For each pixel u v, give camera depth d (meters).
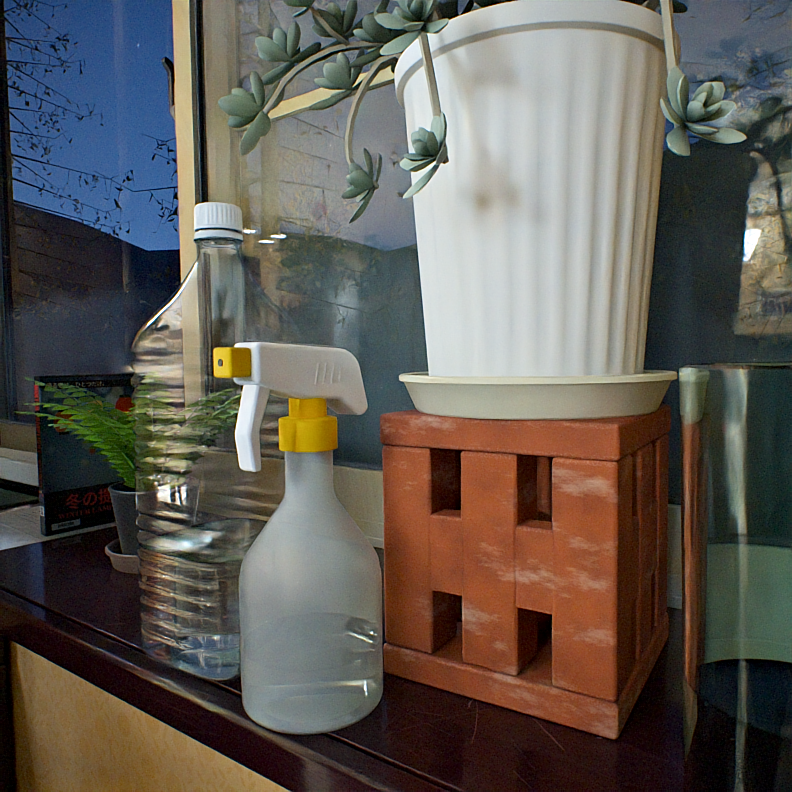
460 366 0.391
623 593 0.354
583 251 0.360
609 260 0.365
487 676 0.384
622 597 0.352
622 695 0.357
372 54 0.447
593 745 0.343
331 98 0.467
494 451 0.375
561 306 0.363
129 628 0.502
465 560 0.389
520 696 0.373
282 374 0.354
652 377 0.365
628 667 0.368
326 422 0.372
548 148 0.354
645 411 0.382
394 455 0.412
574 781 0.314
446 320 0.398
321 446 0.370
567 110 0.349
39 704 0.566
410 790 0.309
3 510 0.908
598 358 0.372
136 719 0.474
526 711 0.372
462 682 0.393
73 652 0.484
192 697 0.401
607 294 0.368
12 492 1.013
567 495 0.353
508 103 0.354
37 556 0.691
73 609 0.542
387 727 0.363
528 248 0.361
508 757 0.334
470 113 0.364
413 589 0.409
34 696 0.571
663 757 0.332
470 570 0.387
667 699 0.388
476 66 0.358
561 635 0.359
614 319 0.376
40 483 0.766
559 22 0.339
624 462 0.351
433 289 0.408
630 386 0.361
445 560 0.397
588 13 0.338
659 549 0.439
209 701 0.394
